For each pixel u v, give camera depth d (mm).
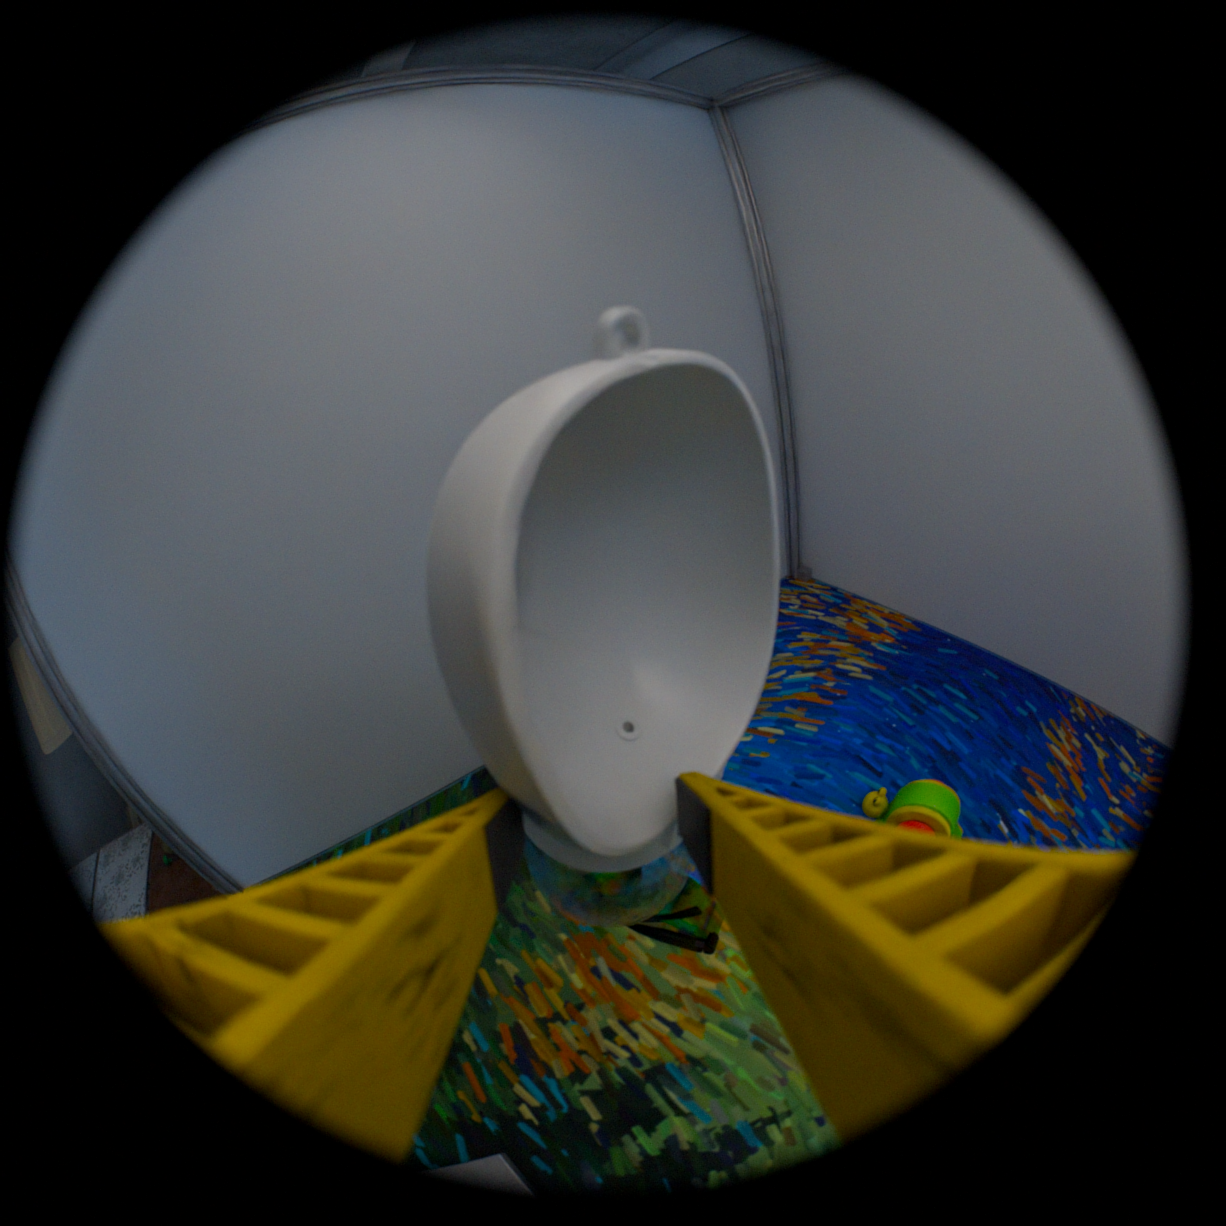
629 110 326
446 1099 203
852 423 526
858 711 470
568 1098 206
